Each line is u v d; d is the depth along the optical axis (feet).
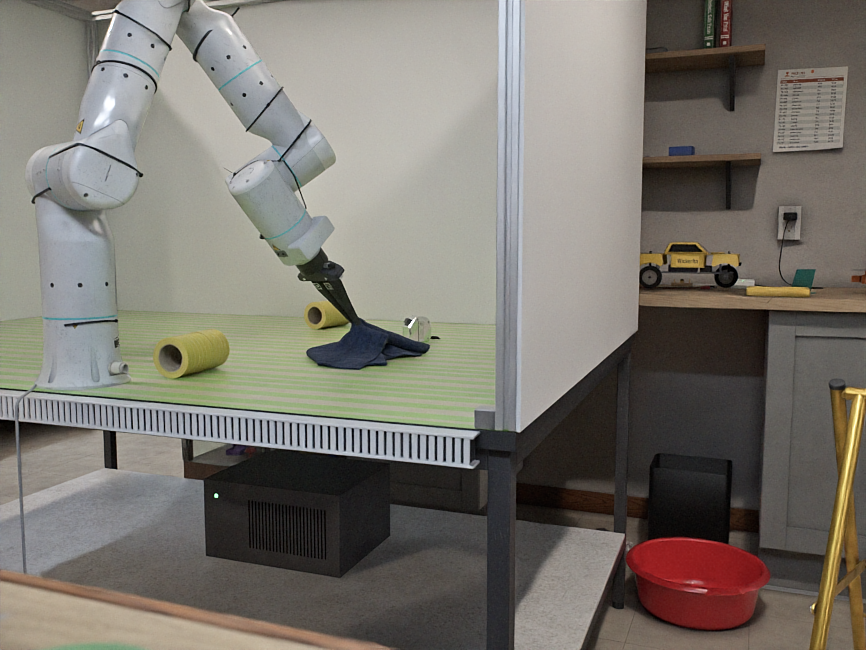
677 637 7.155
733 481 9.758
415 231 8.203
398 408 4.057
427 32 7.951
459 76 7.879
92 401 4.284
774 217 9.304
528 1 3.405
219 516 6.972
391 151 8.210
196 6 4.963
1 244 8.354
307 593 6.324
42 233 4.554
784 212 9.151
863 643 5.814
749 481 9.690
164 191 9.249
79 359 4.587
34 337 6.979
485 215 7.925
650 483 9.003
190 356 4.897
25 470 12.319
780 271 9.337
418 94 8.047
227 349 5.288
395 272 8.326
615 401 10.189
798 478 7.765
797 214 9.102
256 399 4.285
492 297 7.982
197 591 6.361
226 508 6.937
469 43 7.812
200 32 4.914
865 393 4.852
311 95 8.467
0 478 11.909
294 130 5.160
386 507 7.432
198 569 6.784
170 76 9.066
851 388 4.916
